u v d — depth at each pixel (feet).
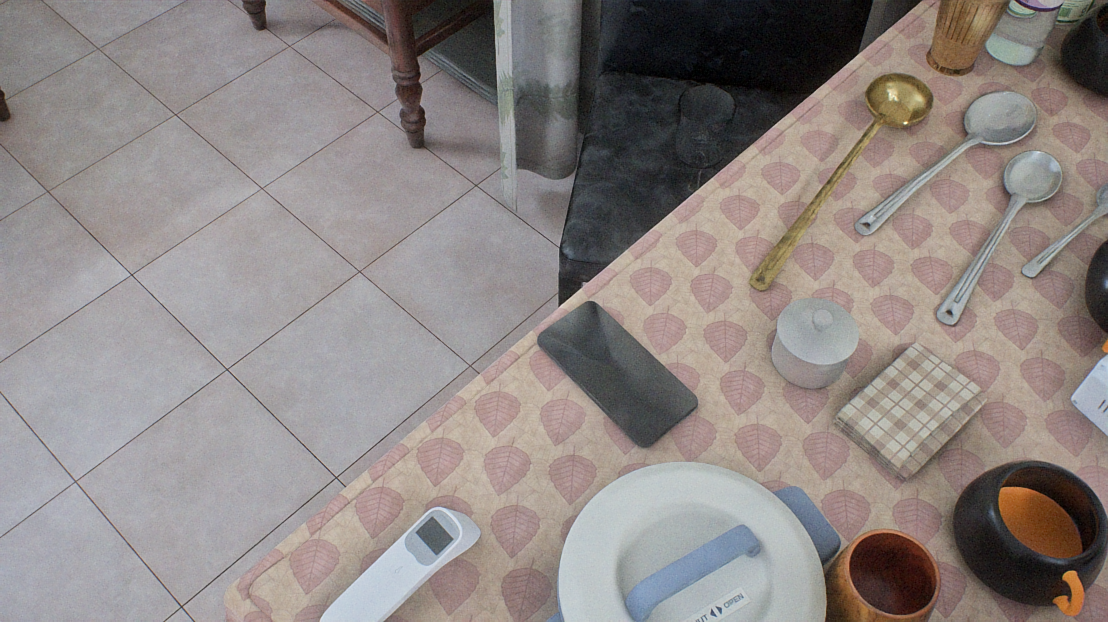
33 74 7.495
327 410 5.882
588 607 2.421
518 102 6.287
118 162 6.991
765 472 2.943
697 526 2.555
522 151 6.617
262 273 6.448
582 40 6.301
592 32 6.182
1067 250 3.415
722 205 3.524
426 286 6.393
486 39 7.608
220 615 5.196
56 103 7.321
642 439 2.968
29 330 6.194
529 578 2.760
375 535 2.829
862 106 3.805
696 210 3.512
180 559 5.366
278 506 5.540
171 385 5.975
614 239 4.698
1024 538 2.790
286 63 7.567
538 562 2.786
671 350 3.181
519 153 6.635
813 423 3.035
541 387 3.104
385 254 6.538
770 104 5.208
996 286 3.328
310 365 6.057
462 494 2.901
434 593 2.735
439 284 6.402
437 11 7.791
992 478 2.721
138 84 7.435
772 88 5.300
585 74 6.487
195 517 5.502
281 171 6.947
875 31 6.376
